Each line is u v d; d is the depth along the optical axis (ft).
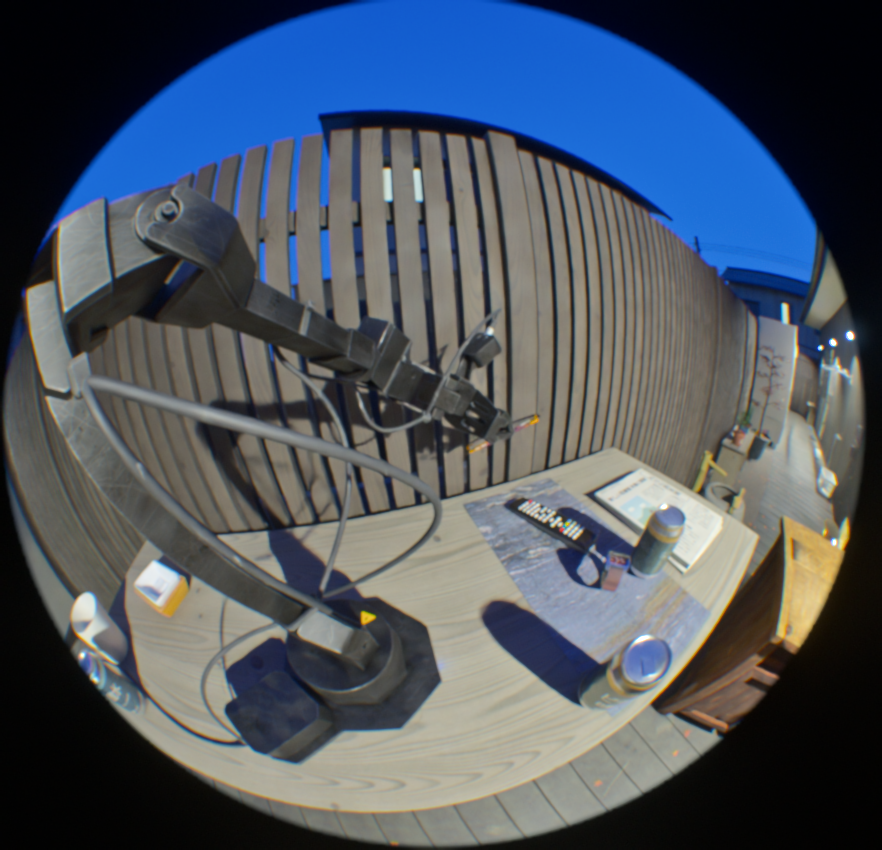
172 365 1.136
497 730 0.442
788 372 3.576
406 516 1.724
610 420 2.403
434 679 0.677
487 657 0.773
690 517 1.124
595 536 1.247
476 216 1.478
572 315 1.901
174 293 0.240
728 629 0.979
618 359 2.176
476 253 1.505
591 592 0.970
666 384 2.645
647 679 0.288
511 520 1.589
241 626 0.813
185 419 1.272
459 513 1.717
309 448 0.254
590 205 1.594
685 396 2.955
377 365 0.792
